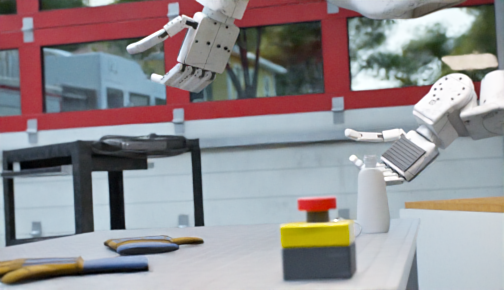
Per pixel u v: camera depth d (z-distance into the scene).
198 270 1.088
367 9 1.373
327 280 0.913
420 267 2.815
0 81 11.161
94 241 1.815
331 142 5.233
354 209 5.190
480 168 5.021
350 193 5.197
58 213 5.655
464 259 2.520
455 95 1.733
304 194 5.266
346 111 5.216
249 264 1.133
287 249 0.928
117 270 1.108
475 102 1.746
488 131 1.736
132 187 5.535
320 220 0.945
